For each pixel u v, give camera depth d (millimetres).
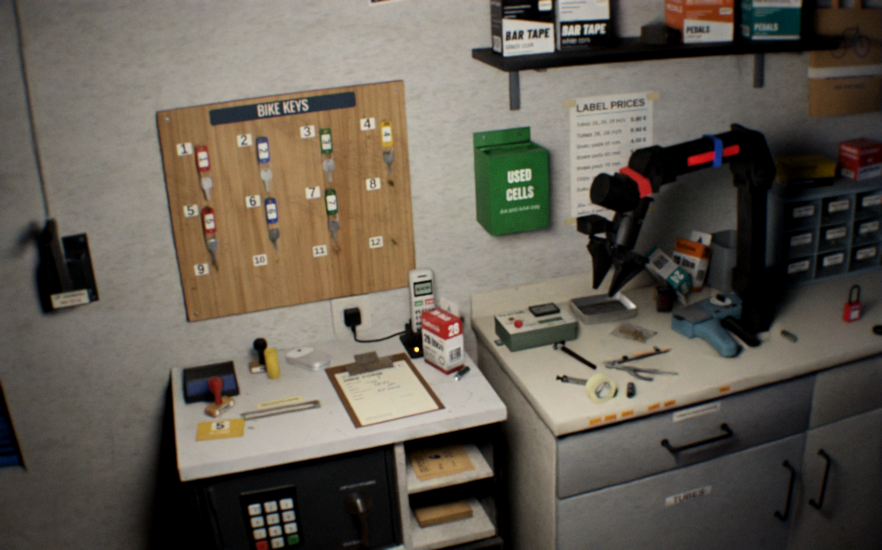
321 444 1619
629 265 1688
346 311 1972
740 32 1976
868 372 1896
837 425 1922
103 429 1920
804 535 2025
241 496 1628
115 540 2023
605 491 1766
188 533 2076
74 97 1665
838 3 2113
